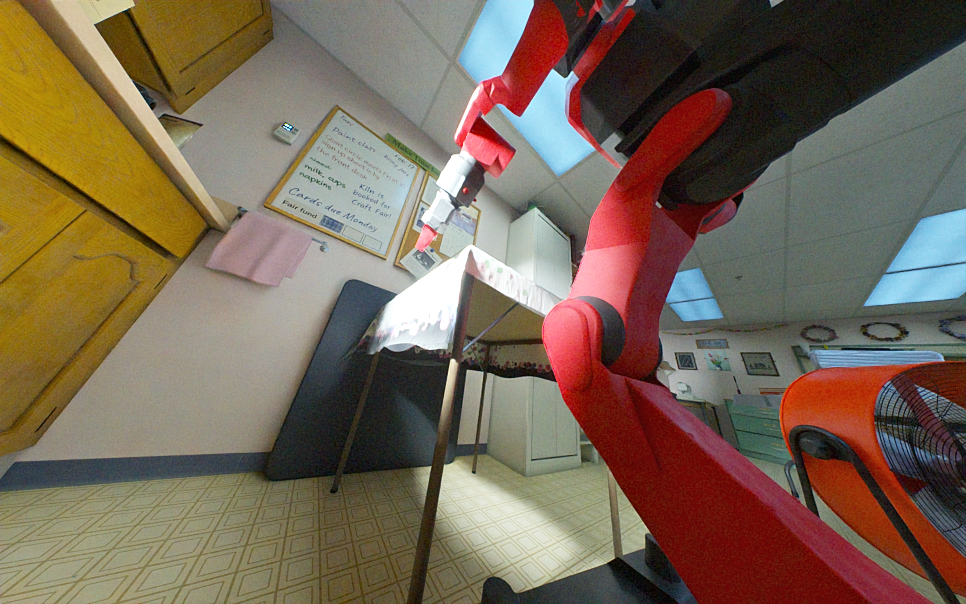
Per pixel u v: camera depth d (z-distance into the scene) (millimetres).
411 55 1299
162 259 667
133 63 728
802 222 1910
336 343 953
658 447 237
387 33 1229
